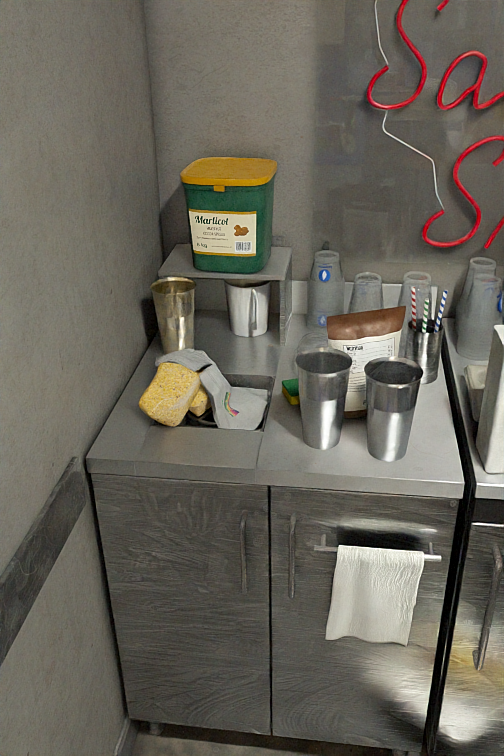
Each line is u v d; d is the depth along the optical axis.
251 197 1.594
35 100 1.118
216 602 1.531
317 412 1.346
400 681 1.573
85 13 1.300
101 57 1.391
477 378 1.544
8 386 1.077
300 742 1.827
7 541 1.100
